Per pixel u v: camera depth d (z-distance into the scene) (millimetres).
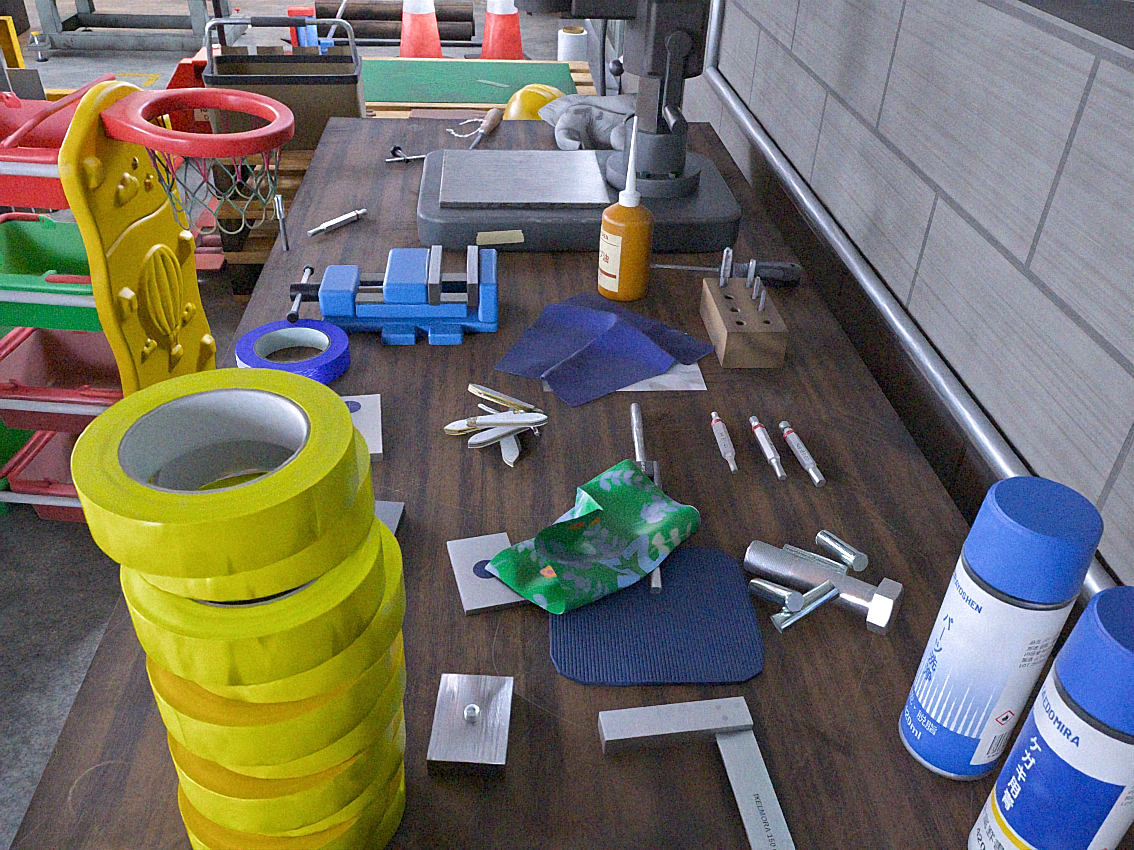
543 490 875
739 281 1146
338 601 420
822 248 1427
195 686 453
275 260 1258
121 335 1669
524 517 842
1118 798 491
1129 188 743
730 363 1064
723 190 1383
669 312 1174
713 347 1098
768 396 1022
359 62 2693
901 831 602
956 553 822
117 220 1624
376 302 1093
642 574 765
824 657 719
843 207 1341
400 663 510
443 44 5557
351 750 489
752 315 1075
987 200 954
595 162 1439
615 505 833
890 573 799
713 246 1316
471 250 1144
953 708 604
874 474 912
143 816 593
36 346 1985
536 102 2706
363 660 459
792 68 1557
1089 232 793
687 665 703
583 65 3570
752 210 1461
